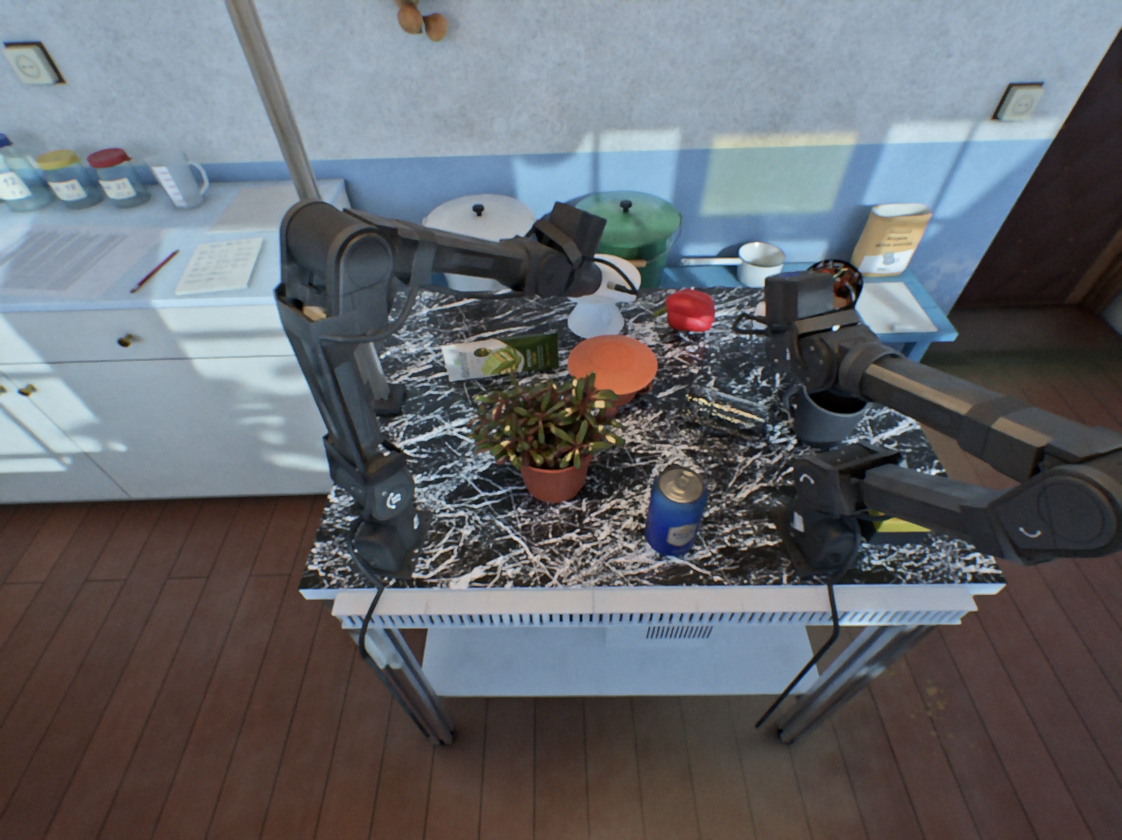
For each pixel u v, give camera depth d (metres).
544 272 0.683
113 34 1.335
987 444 0.444
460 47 1.372
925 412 0.493
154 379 1.399
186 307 1.243
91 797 1.299
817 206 1.699
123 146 1.522
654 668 1.240
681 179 1.627
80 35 1.335
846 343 0.586
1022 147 1.584
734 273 1.774
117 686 1.461
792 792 1.281
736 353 0.995
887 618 0.706
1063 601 1.566
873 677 0.990
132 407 1.470
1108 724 1.361
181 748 1.363
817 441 0.830
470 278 1.470
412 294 0.543
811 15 1.341
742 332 0.740
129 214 1.480
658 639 1.233
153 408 1.474
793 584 0.706
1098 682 1.424
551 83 1.435
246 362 1.365
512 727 1.380
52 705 1.433
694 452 0.849
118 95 1.431
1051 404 2.057
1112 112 1.842
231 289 1.242
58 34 1.332
